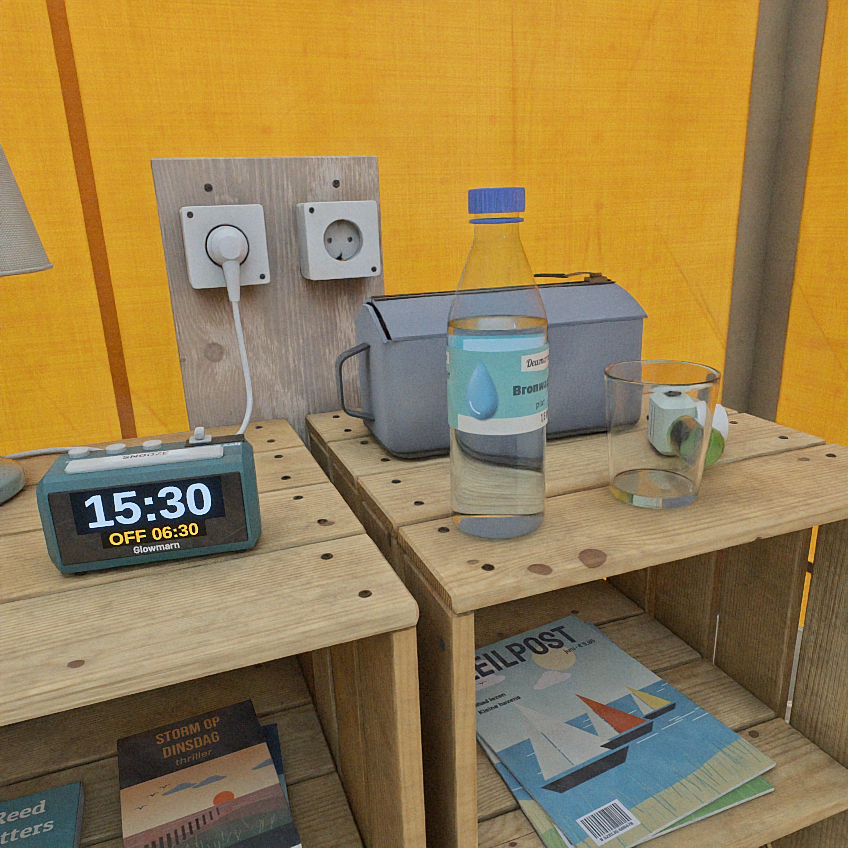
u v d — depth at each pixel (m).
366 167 0.714
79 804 0.601
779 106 0.972
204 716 0.650
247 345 0.720
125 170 0.718
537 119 0.857
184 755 0.604
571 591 0.932
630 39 0.868
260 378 0.734
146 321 0.764
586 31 0.847
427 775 0.499
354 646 0.505
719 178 0.973
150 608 0.392
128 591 0.410
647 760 0.634
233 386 0.727
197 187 0.664
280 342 0.731
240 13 0.714
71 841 0.562
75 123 0.692
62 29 0.668
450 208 0.846
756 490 0.518
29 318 0.726
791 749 0.653
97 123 0.699
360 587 0.405
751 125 0.964
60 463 0.430
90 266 0.732
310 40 0.743
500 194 0.401
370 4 0.752
